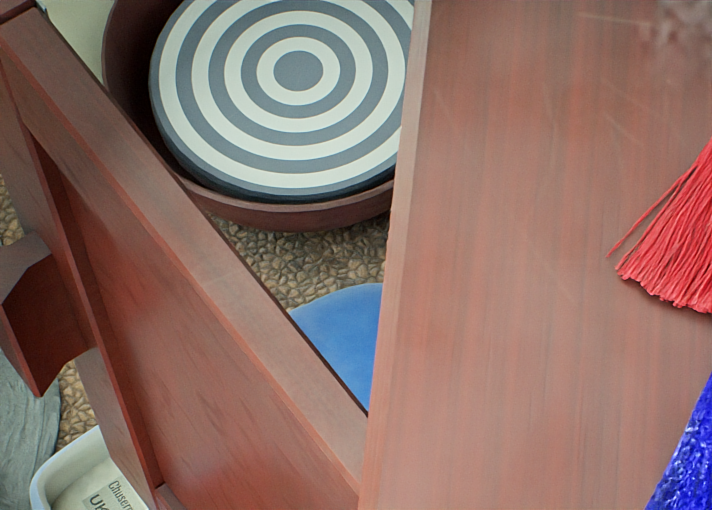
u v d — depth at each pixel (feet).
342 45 4.389
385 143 4.289
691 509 1.283
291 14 4.420
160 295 2.396
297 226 4.235
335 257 4.393
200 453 2.998
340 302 4.158
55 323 3.044
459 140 1.410
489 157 1.405
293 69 4.362
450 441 1.317
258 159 4.269
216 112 4.316
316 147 4.283
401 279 1.365
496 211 1.387
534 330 1.351
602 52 1.441
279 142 4.287
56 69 2.317
